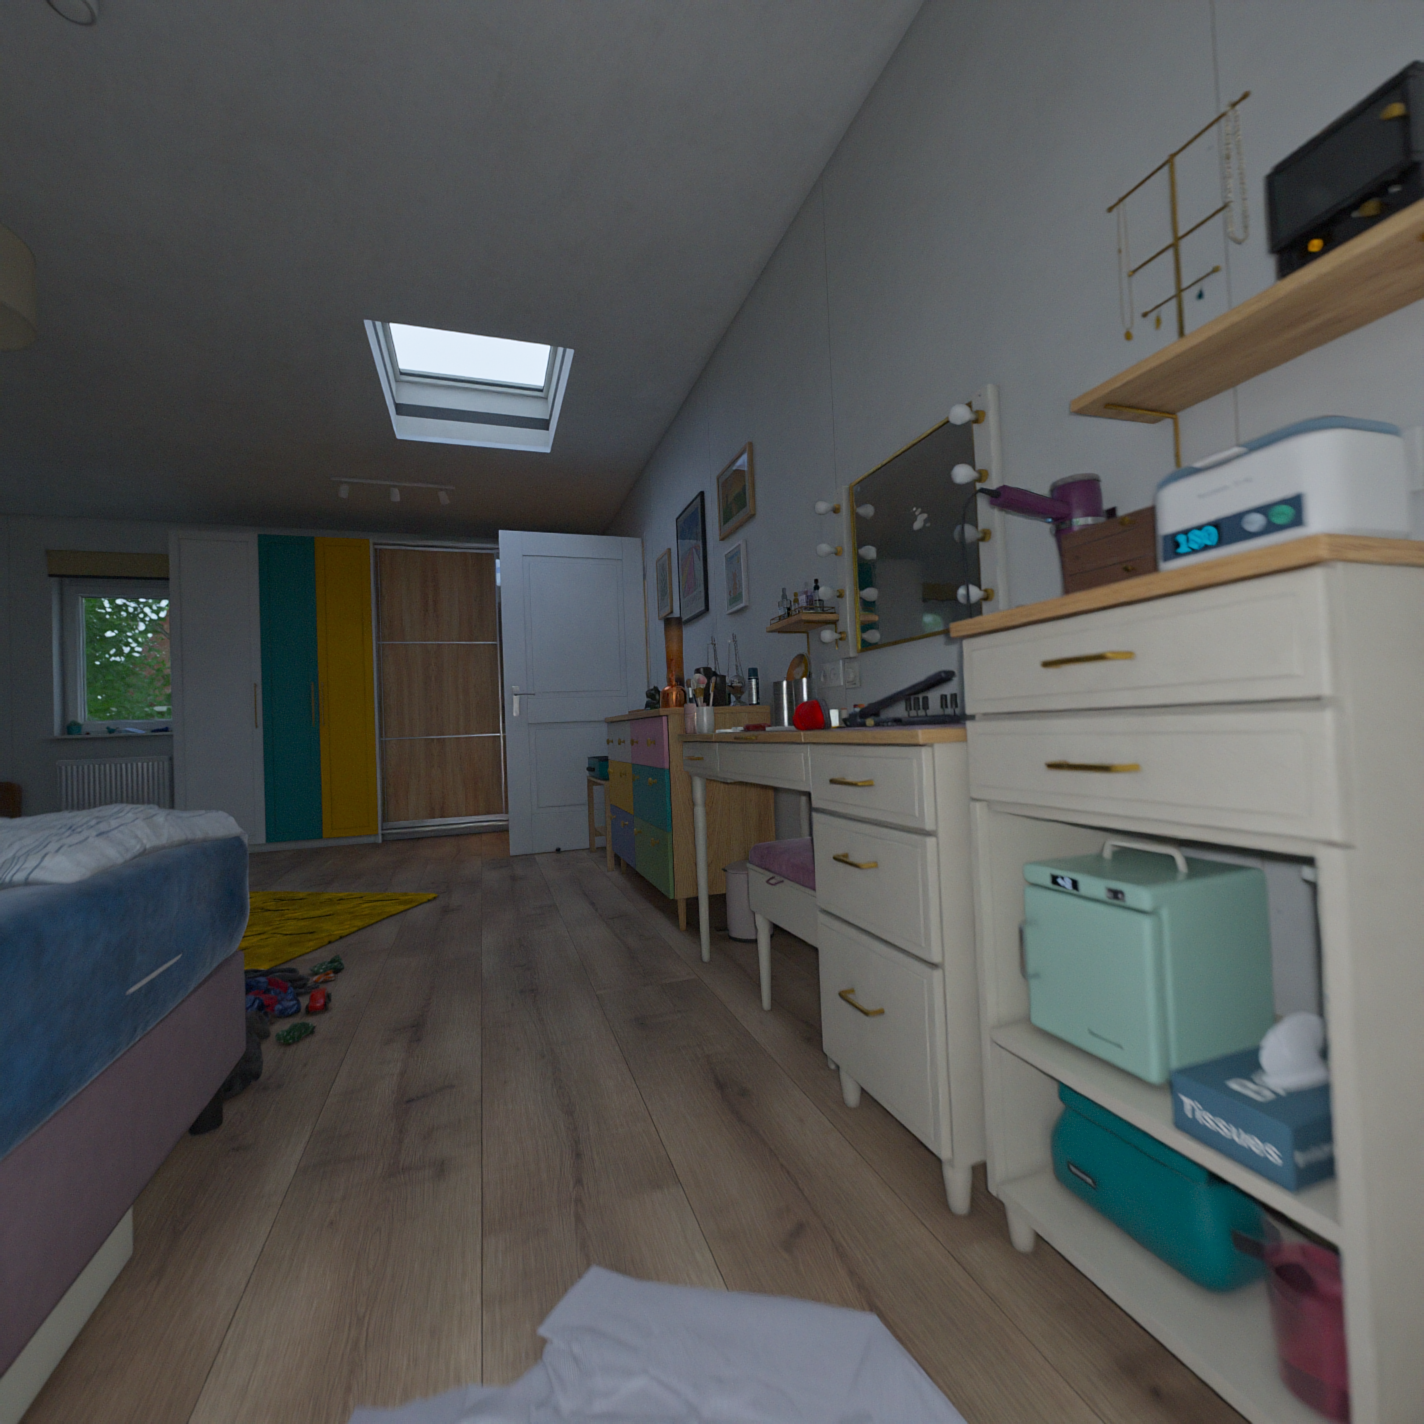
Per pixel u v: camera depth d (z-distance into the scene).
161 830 1.174
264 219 2.301
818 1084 1.431
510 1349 0.841
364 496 4.925
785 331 2.486
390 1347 0.851
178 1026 1.117
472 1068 1.562
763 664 2.777
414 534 5.873
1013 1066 0.992
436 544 5.319
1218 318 0.874
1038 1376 0.779
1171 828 0.729
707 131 2.033
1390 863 0.589
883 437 1.917
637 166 2.148
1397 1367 0.569
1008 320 1.460
